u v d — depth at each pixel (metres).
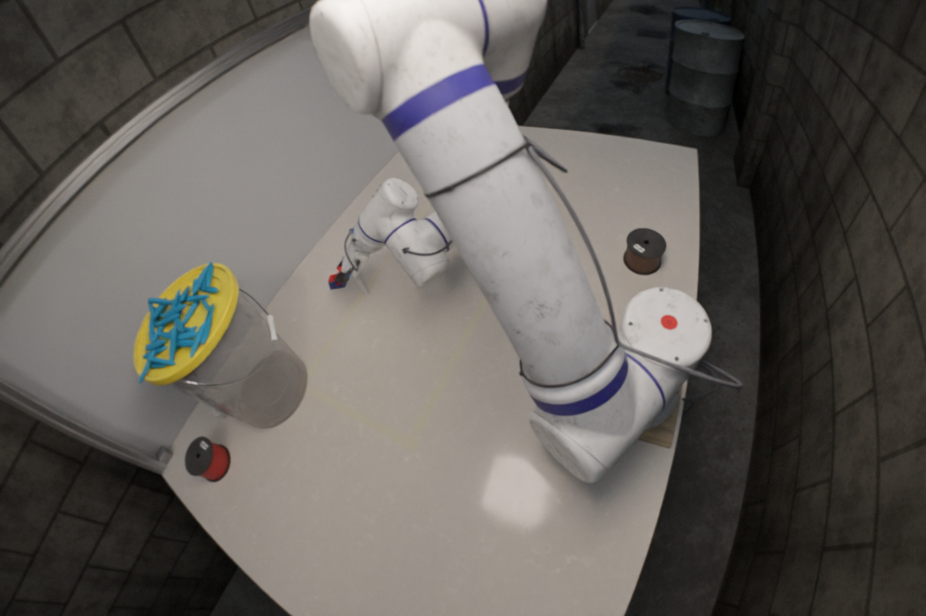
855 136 0.785
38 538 0.554
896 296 0.551
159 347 0.649
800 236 1.233
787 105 1.443
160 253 0.821
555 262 0.393
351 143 1.379
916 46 0.415
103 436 0.690
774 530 0.798
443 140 0.335
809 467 0.759
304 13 0.951
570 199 1.198
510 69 0.423
